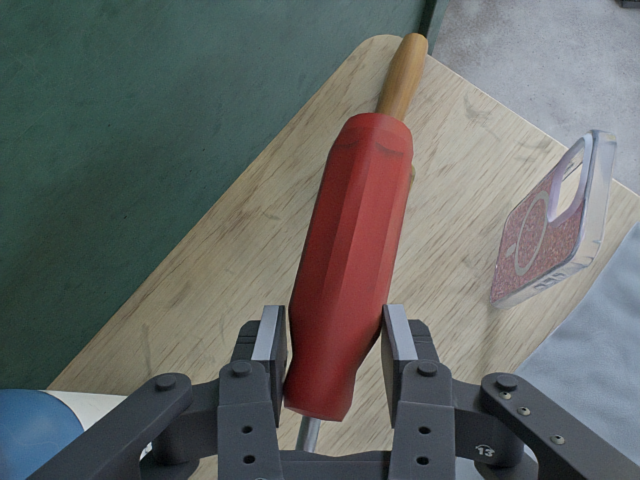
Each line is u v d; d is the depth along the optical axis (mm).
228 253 436
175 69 467
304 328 178
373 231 185
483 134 457
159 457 145
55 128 396
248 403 128
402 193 193
